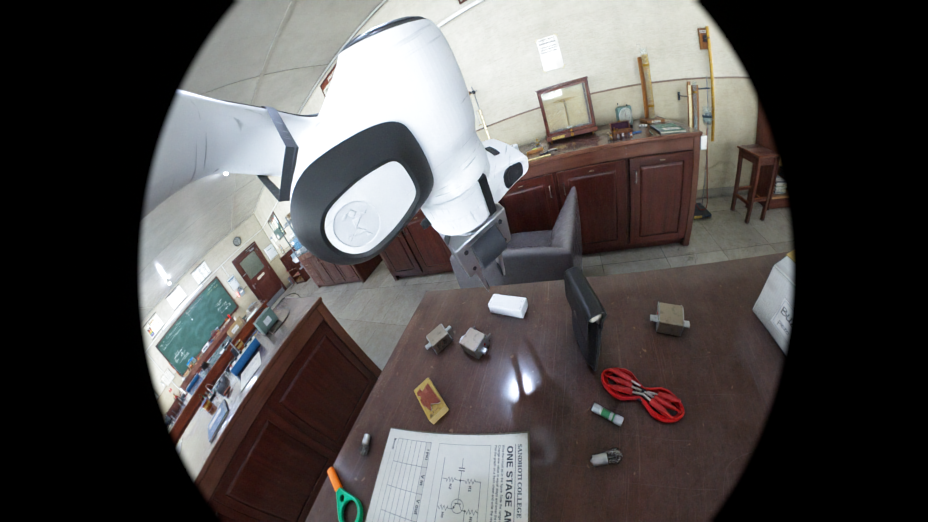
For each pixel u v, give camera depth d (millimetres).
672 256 1313
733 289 247
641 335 317
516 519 205
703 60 851
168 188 66
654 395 229
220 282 4530
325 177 106
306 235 121
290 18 975
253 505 554
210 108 81
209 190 2135
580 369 336
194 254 3310
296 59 1535
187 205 1767
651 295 359
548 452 262
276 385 901
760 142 808
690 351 243
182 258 2721
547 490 222
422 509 251
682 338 266
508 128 2071
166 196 68
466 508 238
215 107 85
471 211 203
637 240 1476
